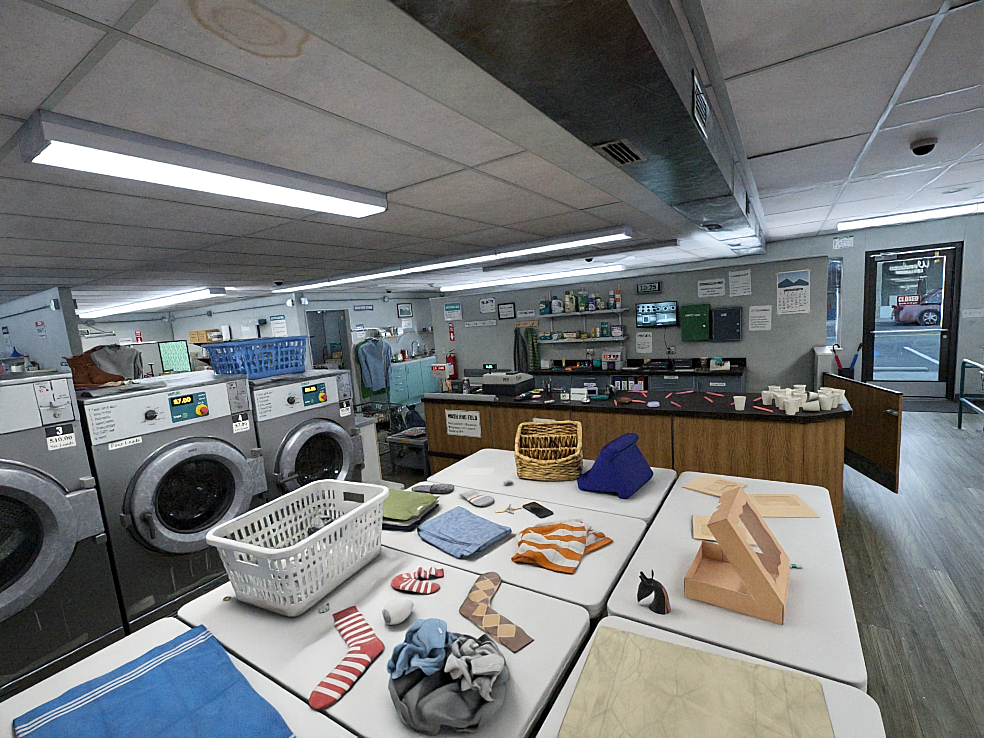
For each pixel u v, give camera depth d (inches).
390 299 372.26
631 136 61.91
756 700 38.45
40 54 37.61
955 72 69.30
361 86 46.80
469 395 171.22
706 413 126.19
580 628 49.17
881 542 119.42
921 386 260.09
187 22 35.22
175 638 52.23
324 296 319.01
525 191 93.03
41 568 74.42
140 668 47.88
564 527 68.36
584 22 36.68
